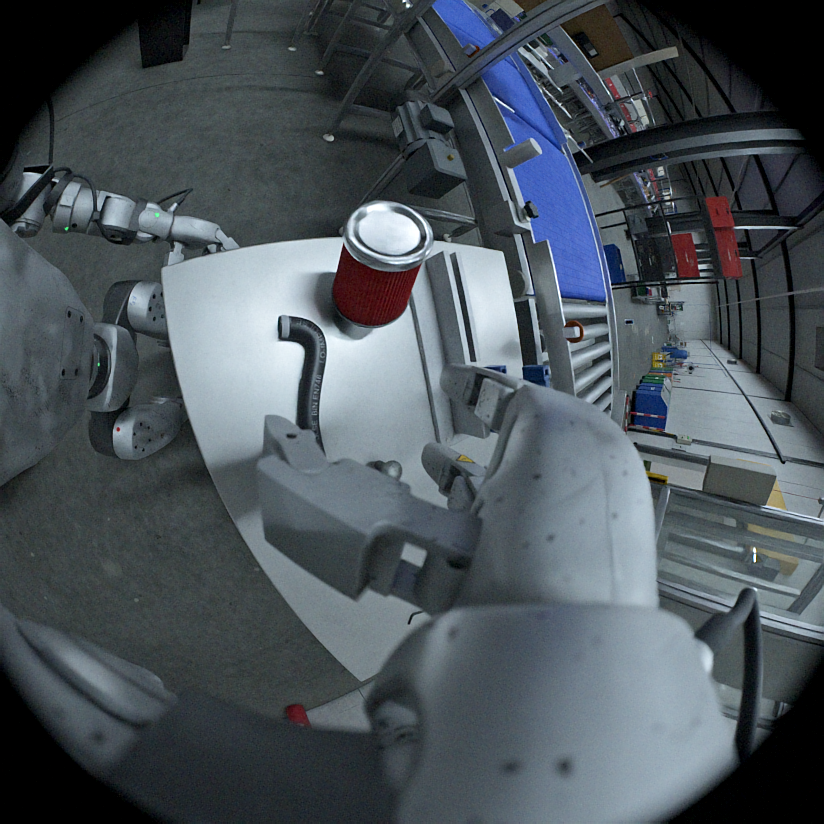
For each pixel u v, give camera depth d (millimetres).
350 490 58
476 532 52
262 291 235
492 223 435
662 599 355
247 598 997
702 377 6406
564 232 575
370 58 395
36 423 68
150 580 700
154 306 283
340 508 51
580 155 2086
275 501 56
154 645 639
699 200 8236
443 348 363
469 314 331
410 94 342
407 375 349
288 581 285
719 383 5371
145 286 256
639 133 1191
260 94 578
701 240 11423
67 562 401
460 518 56
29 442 59
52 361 82
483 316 415
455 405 375
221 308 214
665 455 3412
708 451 2922
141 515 704
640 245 2193
